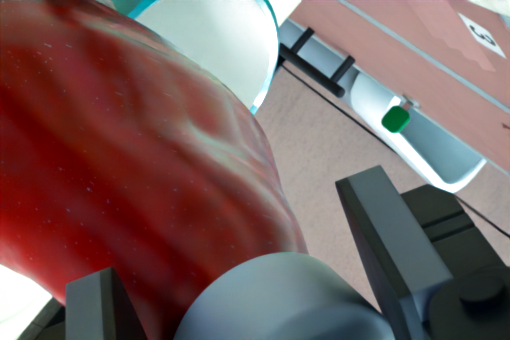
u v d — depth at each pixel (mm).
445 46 826
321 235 1652
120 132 186
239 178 186
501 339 117
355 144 1684
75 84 194
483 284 123
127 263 174
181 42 472
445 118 1140
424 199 157
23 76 194
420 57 942
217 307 160
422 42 878
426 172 1438
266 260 164
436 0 707
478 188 1558
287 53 1297
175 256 171
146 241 174
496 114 913
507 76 761
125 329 154
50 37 202
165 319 170
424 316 132
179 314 168
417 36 872
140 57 211
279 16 566
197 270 169
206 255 170
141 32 229
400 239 142
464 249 143
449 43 792
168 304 170
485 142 1084
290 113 1765
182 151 186
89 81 195
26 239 186
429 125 1553
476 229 146
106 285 157
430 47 872
